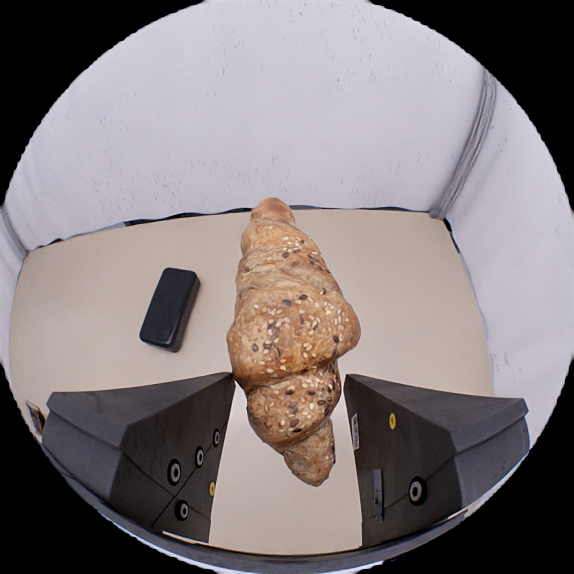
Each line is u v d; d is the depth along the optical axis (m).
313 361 0.102
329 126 0.371
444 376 0.366
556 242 0.183
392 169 0.448
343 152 0.416
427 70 0.239
